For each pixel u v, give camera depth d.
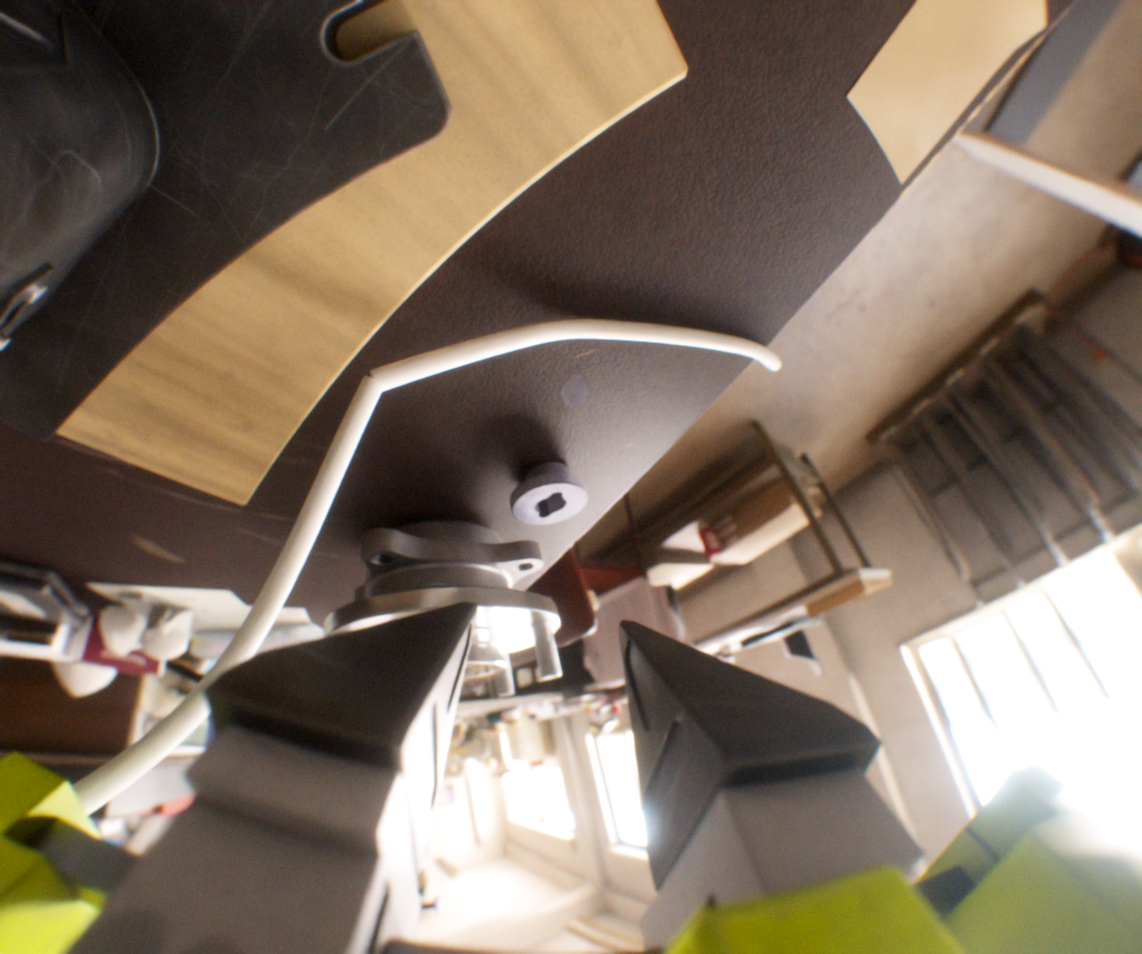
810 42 0.063
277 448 0.125
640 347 0.148
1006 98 0.423
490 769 7.102
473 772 6.907
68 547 0.152
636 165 0.090
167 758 0.314
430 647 0.060
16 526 0.124
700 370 0.165
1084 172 0.353
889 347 1.299
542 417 0.169
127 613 0.217
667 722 0.055
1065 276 1.048
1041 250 0.929
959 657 1.627
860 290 1.037
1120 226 0.830
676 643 0.080
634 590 1.435
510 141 0.069
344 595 0.282
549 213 0.098
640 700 0.072
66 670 0.225
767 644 2.796
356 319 0.095
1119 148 0.573
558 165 0.087
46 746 0.210
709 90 0.074
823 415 1.614
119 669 0.239
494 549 0.210
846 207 0.106
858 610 2.219
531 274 0.114
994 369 1.287
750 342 0.149
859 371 1.394
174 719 0.054
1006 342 1.272
